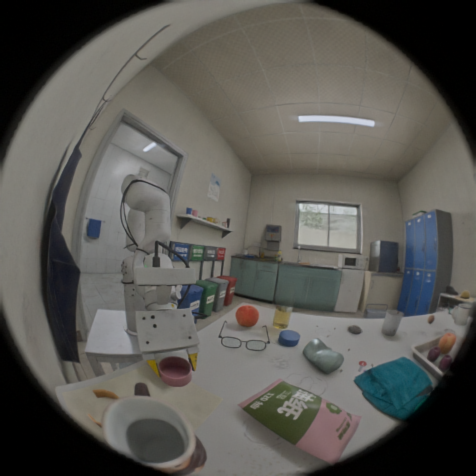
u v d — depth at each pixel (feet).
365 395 0.283
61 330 0.574
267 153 8.673
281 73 2.920
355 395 0.332
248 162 10.141
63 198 0.823
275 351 1.014
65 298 0.763
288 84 3.379
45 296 0.601
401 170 5.202
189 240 6.120
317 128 5.433
